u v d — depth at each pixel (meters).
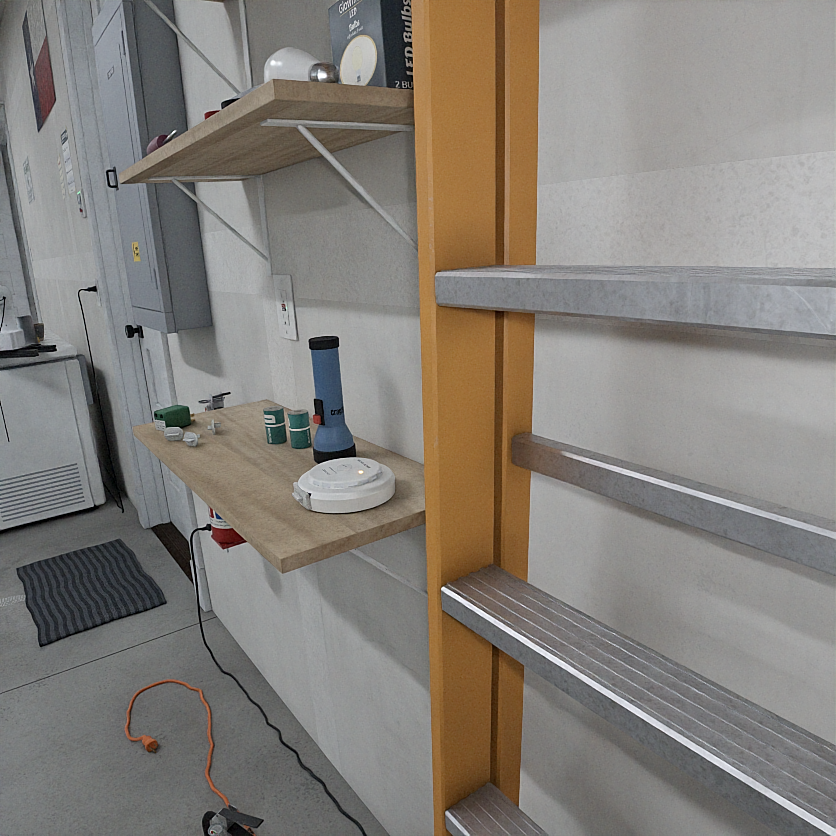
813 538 0.411
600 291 0.404
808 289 0.302
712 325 0.348
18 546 2.927
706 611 0.607
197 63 1.399
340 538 0.739
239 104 0.673
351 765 1.481
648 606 0.665
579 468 0.571
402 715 1.200
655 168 0.560
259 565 1.738
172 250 1.562
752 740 0.412
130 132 1.521
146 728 1.740
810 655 0.528
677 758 0.425
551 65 0.627
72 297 3.757
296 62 0.669
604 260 0.625
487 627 0.580
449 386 0.581
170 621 2.261
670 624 0.646
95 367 3.510
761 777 0.383
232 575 1.990
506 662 0.719
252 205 1.297
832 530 0.404
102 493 3.288
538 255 0.694
